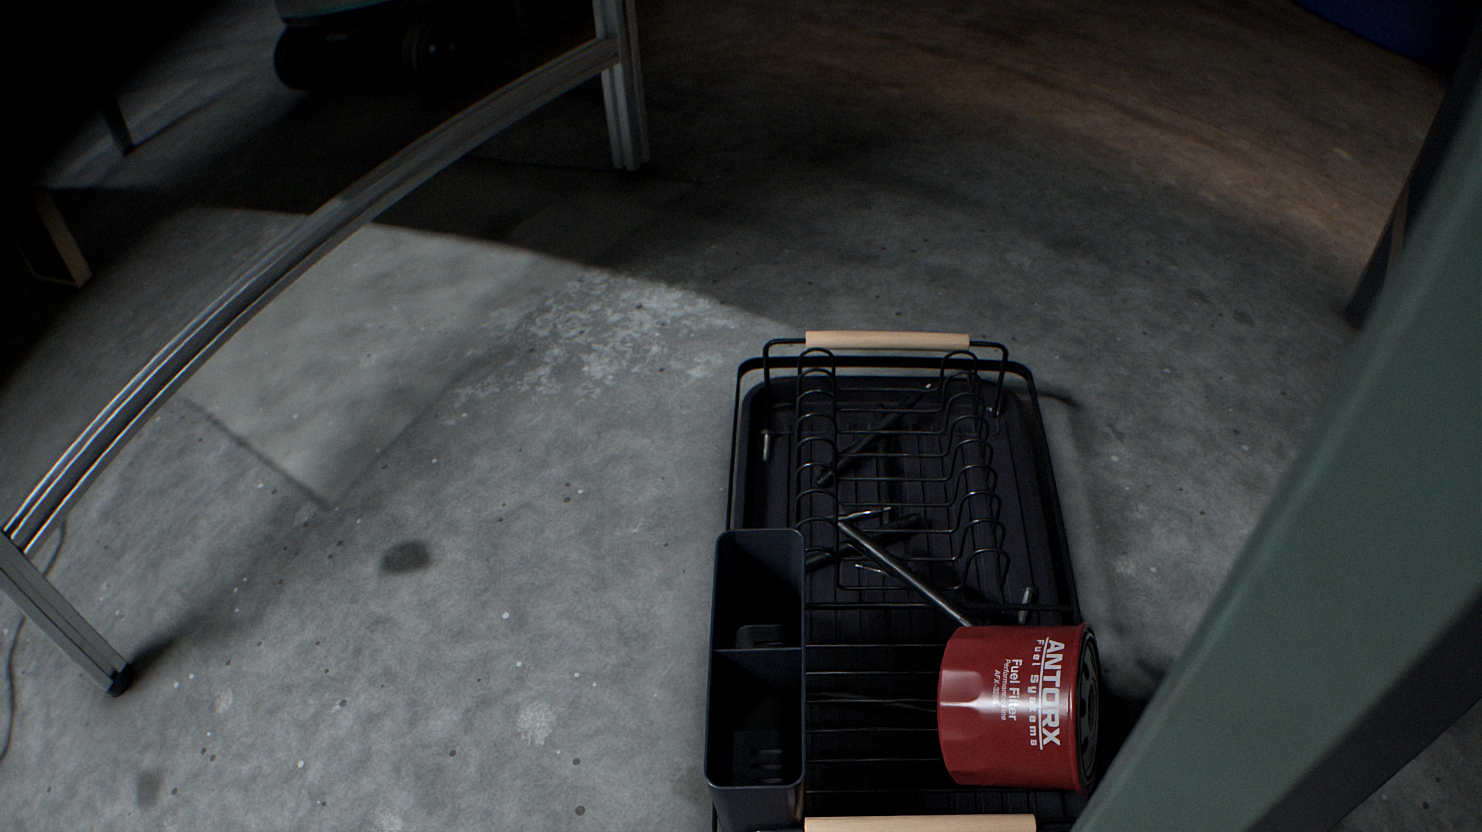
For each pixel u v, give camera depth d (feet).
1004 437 2.524
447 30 3.086
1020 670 1.700
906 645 2.108
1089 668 1.764
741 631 2.093
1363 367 0.304
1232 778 0.579
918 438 2.511
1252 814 0.599
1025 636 1.744
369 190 1.992
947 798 2.111
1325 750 0.505
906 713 2.161
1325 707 0.474
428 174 2.148
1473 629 0.964
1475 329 0.252
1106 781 0.777
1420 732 1.166
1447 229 0.227
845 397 2.544
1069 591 2.127
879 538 2.324
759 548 1.853
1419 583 0.368
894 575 2.114
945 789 1.985
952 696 1.741
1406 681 1.104
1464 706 1.075
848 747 2.144
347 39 3.191
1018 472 2.459
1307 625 0.433
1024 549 2.375
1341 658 0.437
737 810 1.691
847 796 2.103
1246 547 0.503
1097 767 1.965
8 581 1.557
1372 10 4.530
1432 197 0.270
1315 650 0.444
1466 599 0.358
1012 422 2.505
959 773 1.822
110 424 1.654
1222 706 0.525
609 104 2.693
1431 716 1.128
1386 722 1.191
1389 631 0.403
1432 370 0.278
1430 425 0.299
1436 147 2.090
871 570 2.311
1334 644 0.432
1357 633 0.417
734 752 1.984
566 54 2.334
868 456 2.267
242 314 1.872
